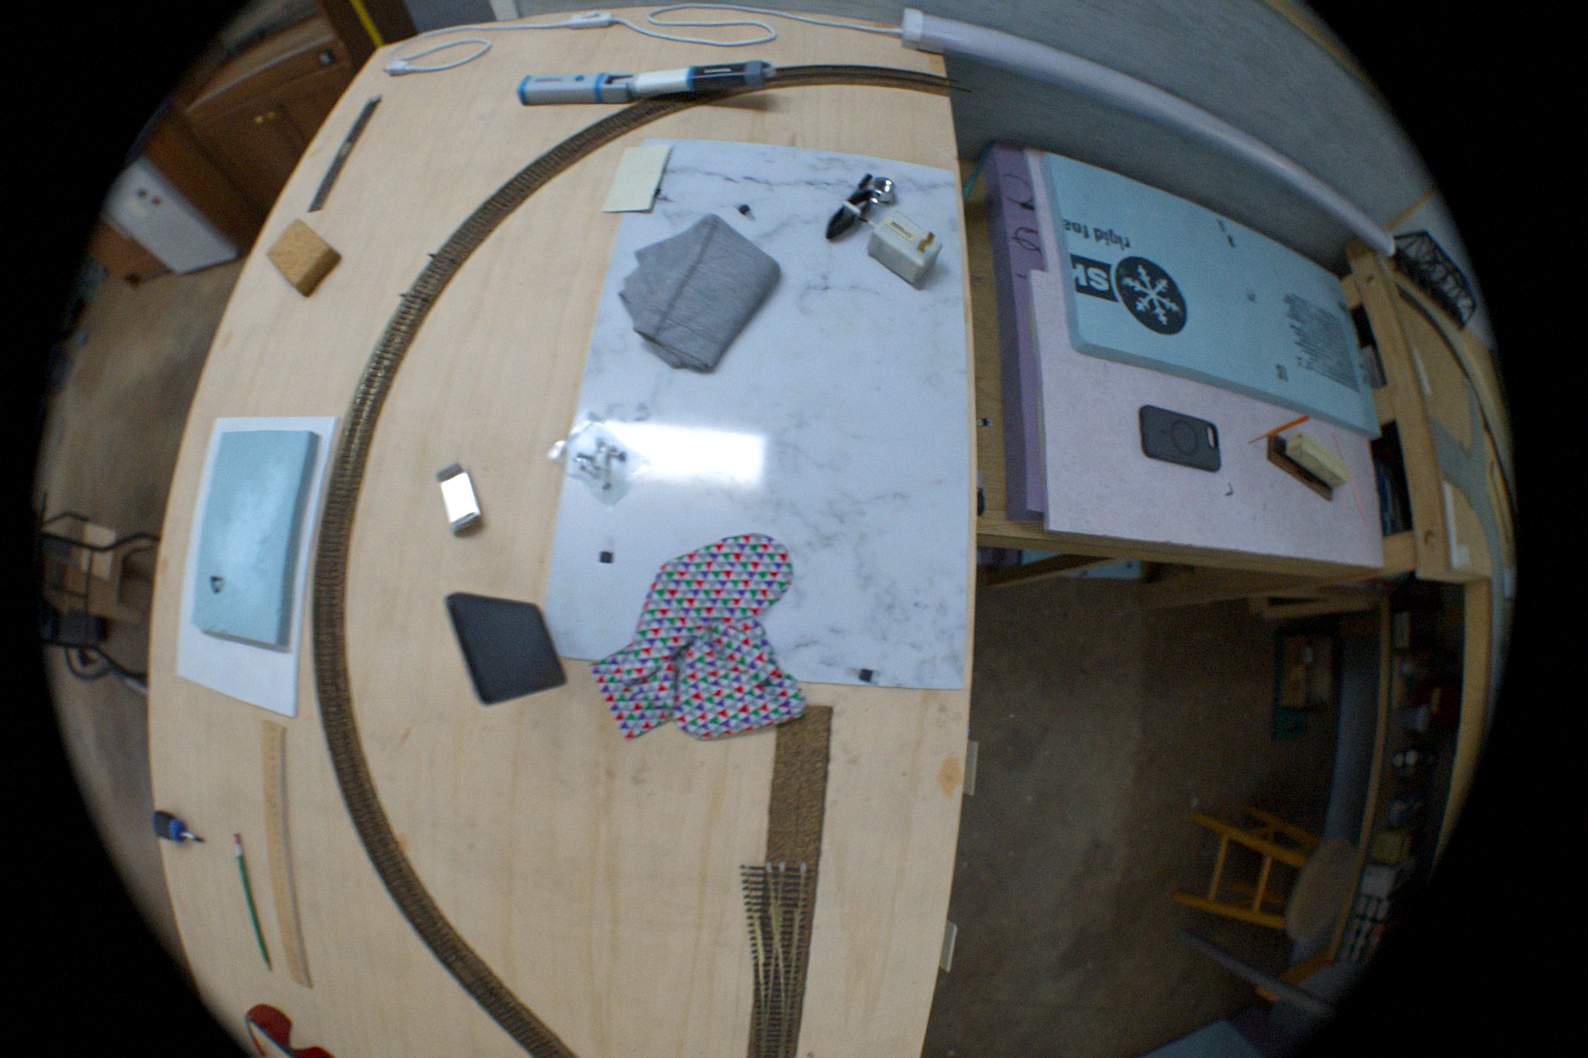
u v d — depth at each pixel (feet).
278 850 1.232
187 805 1.217
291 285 1.627
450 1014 1.185
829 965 1.303
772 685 1.436
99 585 3.581
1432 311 2.107
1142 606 5.067
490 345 1.604
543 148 1.775
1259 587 3.509
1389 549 2.262
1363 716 4.482
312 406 1.537
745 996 1.272
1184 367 2.245
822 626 1.482
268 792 1.271
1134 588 5.112
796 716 1.387
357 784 1.298
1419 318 2.049
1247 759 4.799
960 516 1.561
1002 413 2.500
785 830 1.365
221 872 1.182
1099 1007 4.192
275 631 1.317
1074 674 4.914
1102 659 4.955
